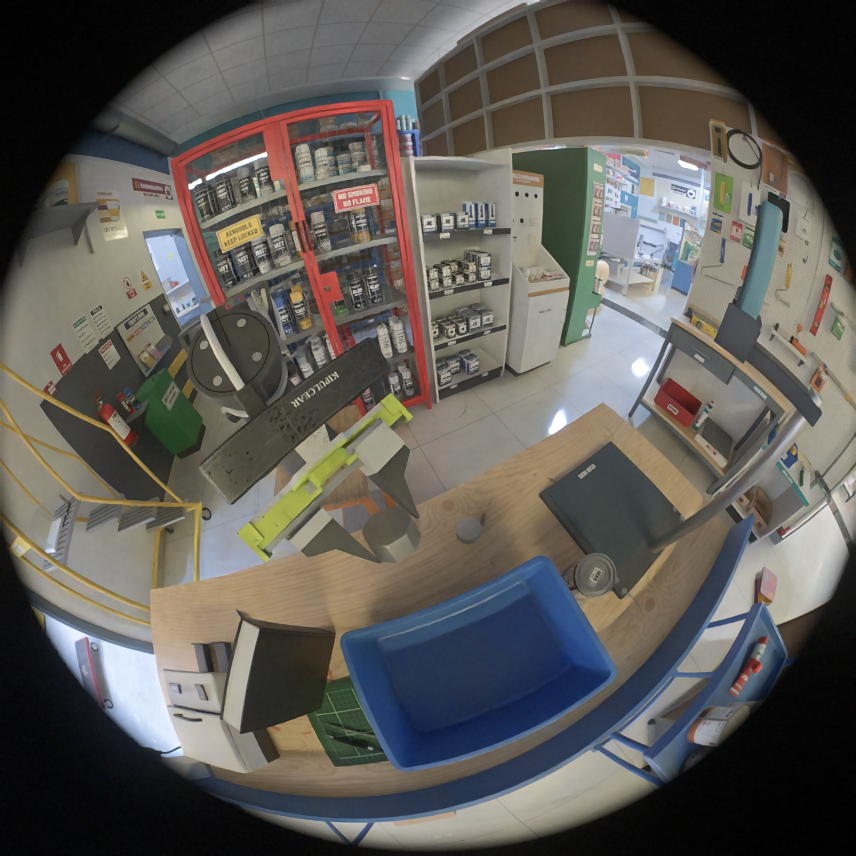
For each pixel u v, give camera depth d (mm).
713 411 1164
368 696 181
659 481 443
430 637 310
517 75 971
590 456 530
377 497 1168
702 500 372
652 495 413
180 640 229
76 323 551
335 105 511
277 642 188
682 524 265
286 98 1660
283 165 625
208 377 113
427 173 1153
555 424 1692
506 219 1269
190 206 524
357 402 1685
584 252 1690
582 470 494
